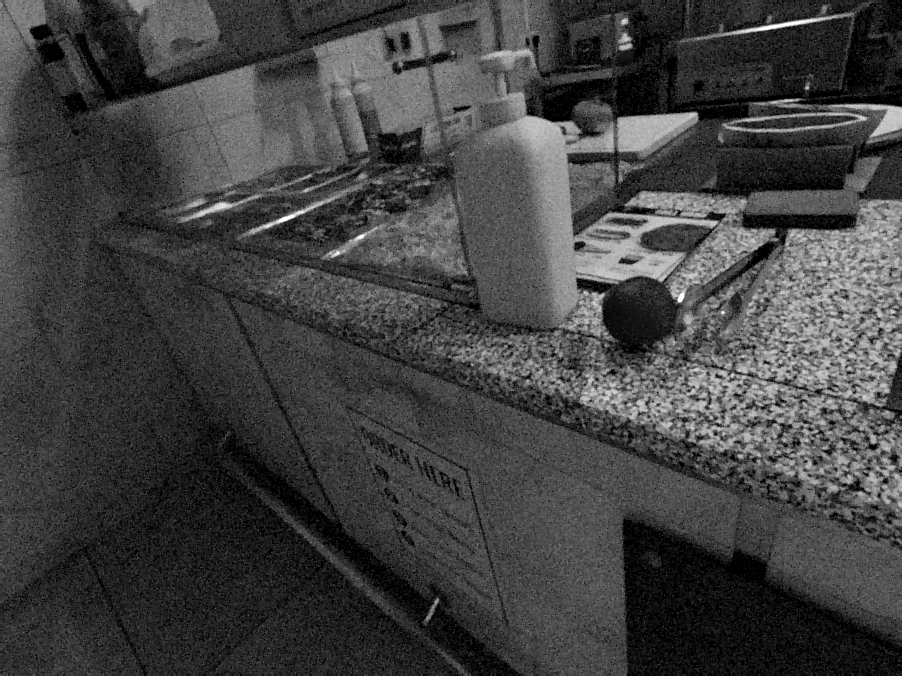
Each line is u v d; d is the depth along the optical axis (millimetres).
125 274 1505
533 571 669
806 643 379
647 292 400
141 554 1531
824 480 296
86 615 1382
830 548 340
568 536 562
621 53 2286
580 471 485
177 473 1776
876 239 520
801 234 562
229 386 1337
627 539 463
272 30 572
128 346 1576
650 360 424
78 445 1536
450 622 1062
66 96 1249
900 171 655
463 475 651
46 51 1194
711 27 2518
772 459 316
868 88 1833
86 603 1416
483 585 811
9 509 1445
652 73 2825
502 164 418
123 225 1411
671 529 439
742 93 2032
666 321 399
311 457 1143
